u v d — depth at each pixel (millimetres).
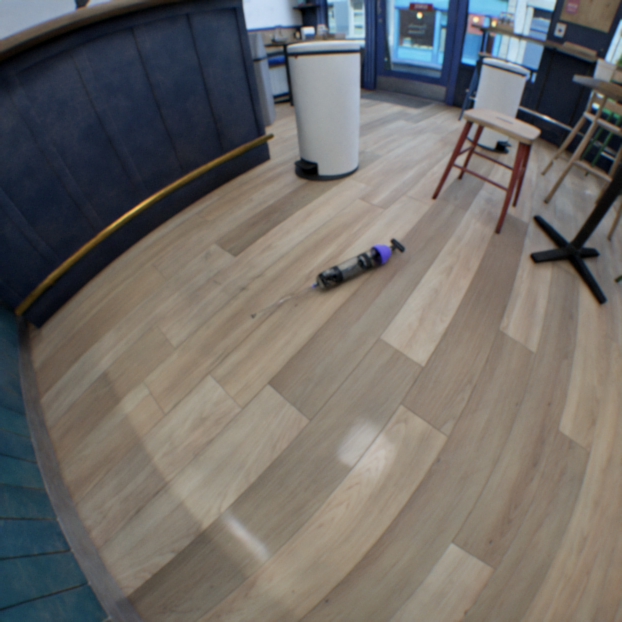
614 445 428
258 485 554
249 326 825
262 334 804
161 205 1176
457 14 1524
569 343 655
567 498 398
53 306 943
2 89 368
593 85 334
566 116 1535
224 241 1089
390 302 829
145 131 903
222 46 878
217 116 1114
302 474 564
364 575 407
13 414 495
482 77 1243
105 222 991
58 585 236
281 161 1521
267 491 544
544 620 230
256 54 1491
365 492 525
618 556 248
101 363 785
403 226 1048
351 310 825
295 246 1023
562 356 636
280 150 1641
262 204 1230
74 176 770
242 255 1022
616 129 660
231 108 1145
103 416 670
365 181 1287
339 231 1055
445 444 563
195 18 694
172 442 624
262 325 823
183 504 526
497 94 1223
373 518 486
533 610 255
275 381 712
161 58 736
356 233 1040
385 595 370
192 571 422
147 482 557
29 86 435
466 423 584
